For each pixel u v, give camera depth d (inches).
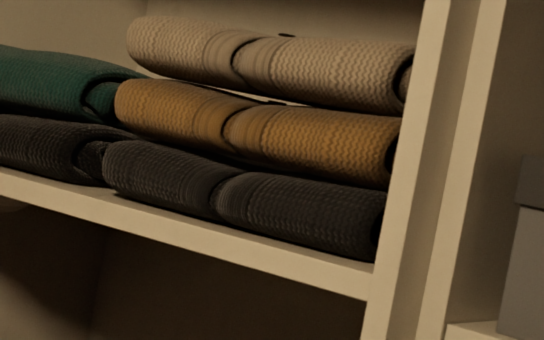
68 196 37.79
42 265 54.80
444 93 30.48
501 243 33.11
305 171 34.11
